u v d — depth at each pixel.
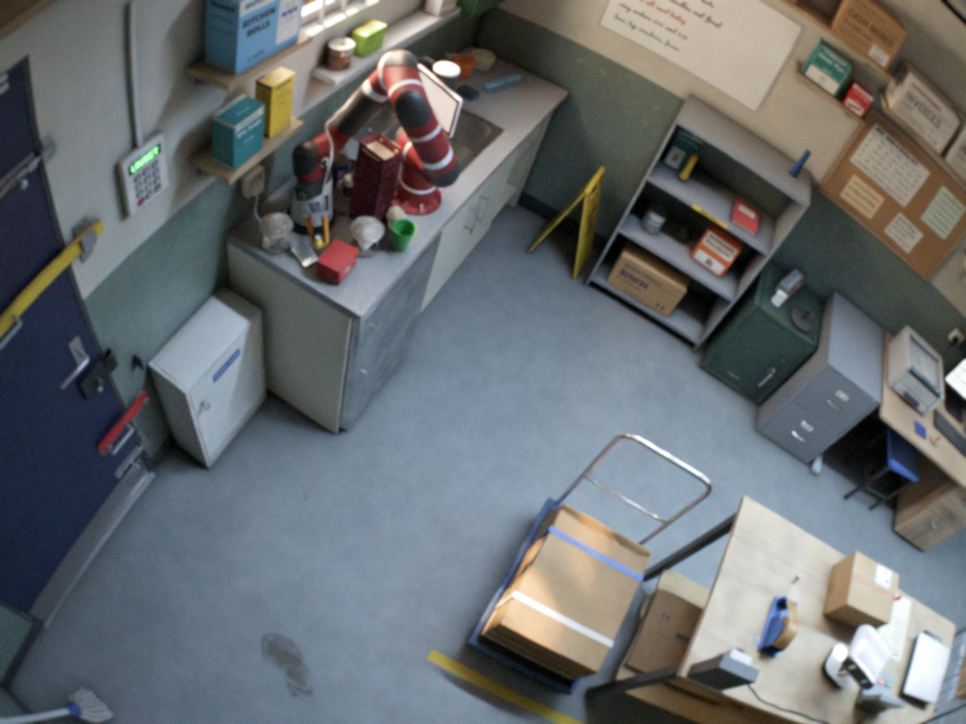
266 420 2.802
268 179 2.235
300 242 2.220
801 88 2.523
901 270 2.838
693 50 2.692
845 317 3.081
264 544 2.495
